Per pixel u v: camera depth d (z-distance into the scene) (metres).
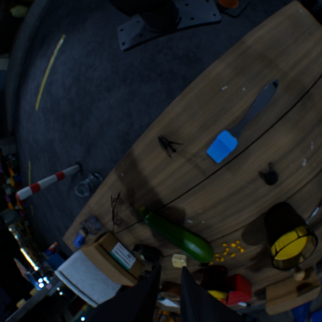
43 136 1.826
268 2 0.323
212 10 0.125
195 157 0.234
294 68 0.115
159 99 0.977
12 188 3.910
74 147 1.522
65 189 1.954
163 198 0.286
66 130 1.501
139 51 0.893
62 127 1.522
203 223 0.269
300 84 0.120
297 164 0.161
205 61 0.761
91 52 1.039
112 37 0.914
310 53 0.084
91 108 1.242
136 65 0.945
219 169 0.226
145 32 0.179
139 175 0.291
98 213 0.403
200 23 0.143
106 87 1.107
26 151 2.467
